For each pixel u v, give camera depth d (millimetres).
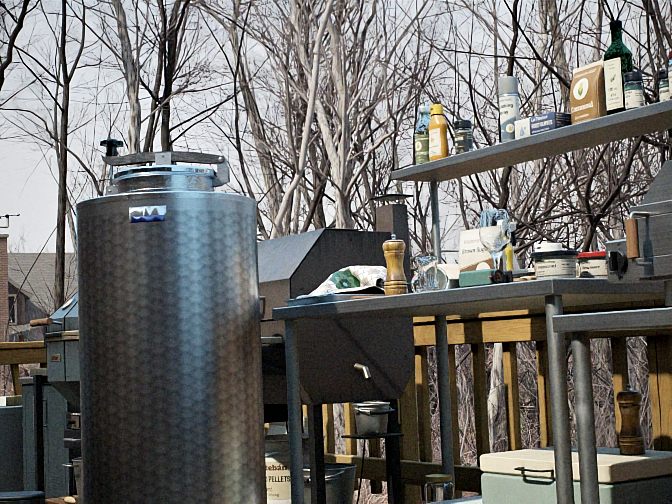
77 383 4823
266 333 3726
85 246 2850
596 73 3041
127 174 2898
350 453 4961
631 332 3602
